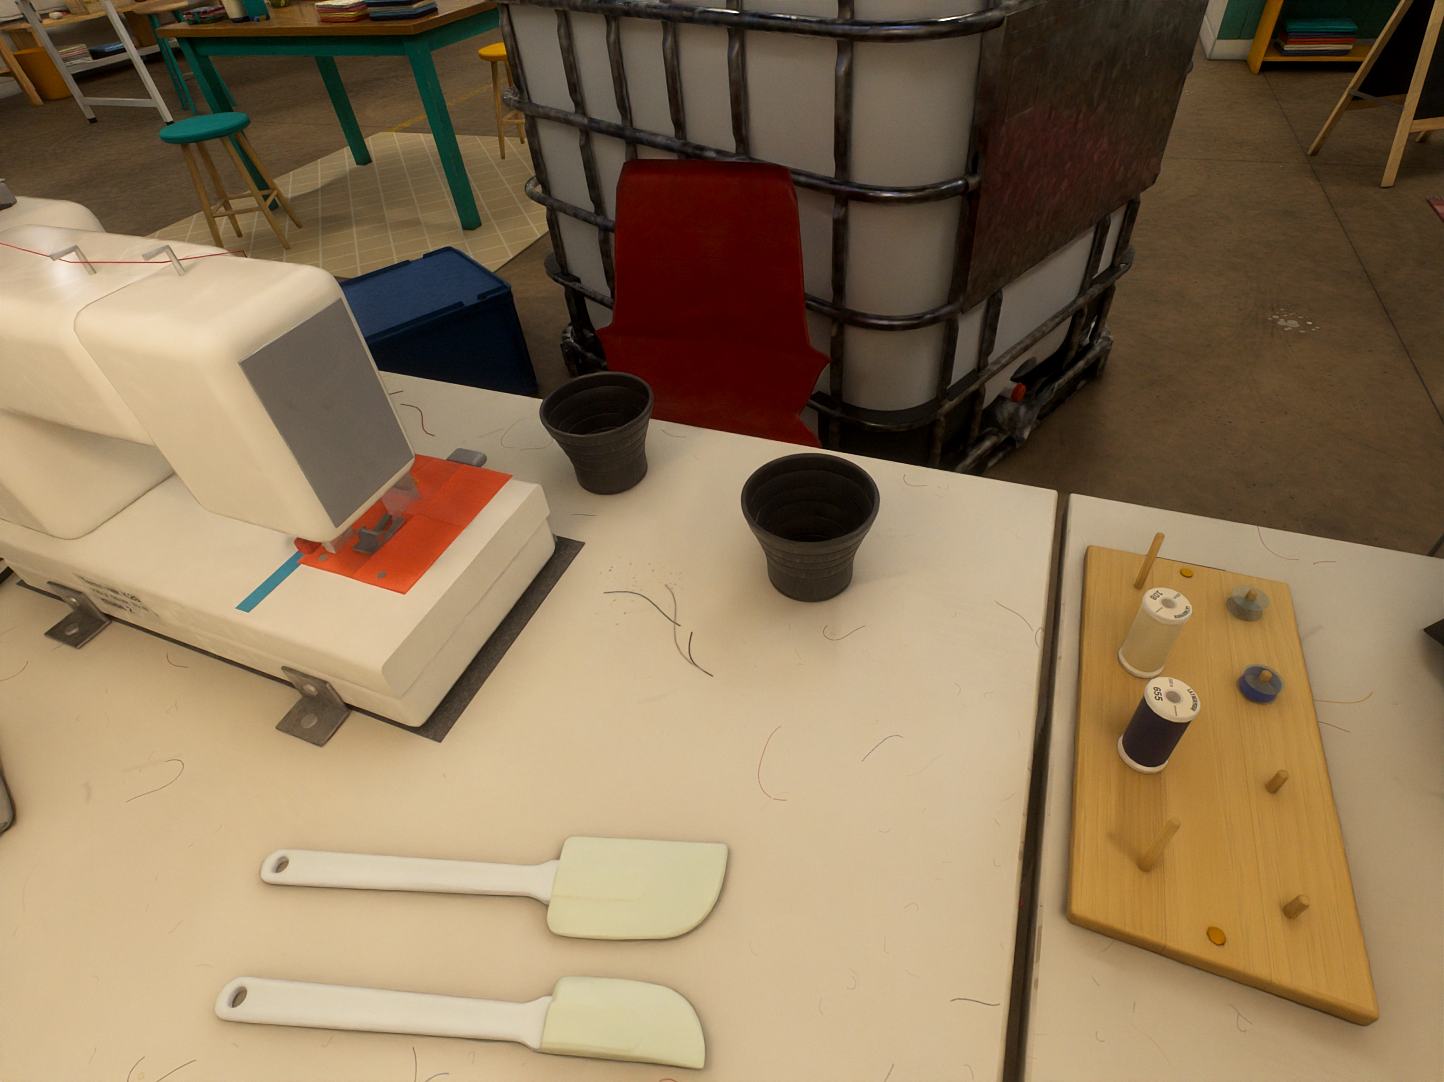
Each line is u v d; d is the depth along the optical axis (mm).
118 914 402
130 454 542
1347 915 346
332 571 482
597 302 1841
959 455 1605
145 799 453
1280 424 1774
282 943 385
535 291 2634
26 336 363
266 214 3010
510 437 709
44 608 583
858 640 501
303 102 5201
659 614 531
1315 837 372
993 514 581
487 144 4051
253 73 6164
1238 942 341
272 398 351
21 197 500
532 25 1524
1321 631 479
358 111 4875
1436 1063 315
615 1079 332
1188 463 1696
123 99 4964
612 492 631
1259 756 406
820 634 507
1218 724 422
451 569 476
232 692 508
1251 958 336
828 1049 334
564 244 1885
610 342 1216
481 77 5372
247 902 402
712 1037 341
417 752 463
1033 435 1814
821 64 1073
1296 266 2349
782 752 444
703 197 1066
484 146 4027
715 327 1161
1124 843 377
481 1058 341
